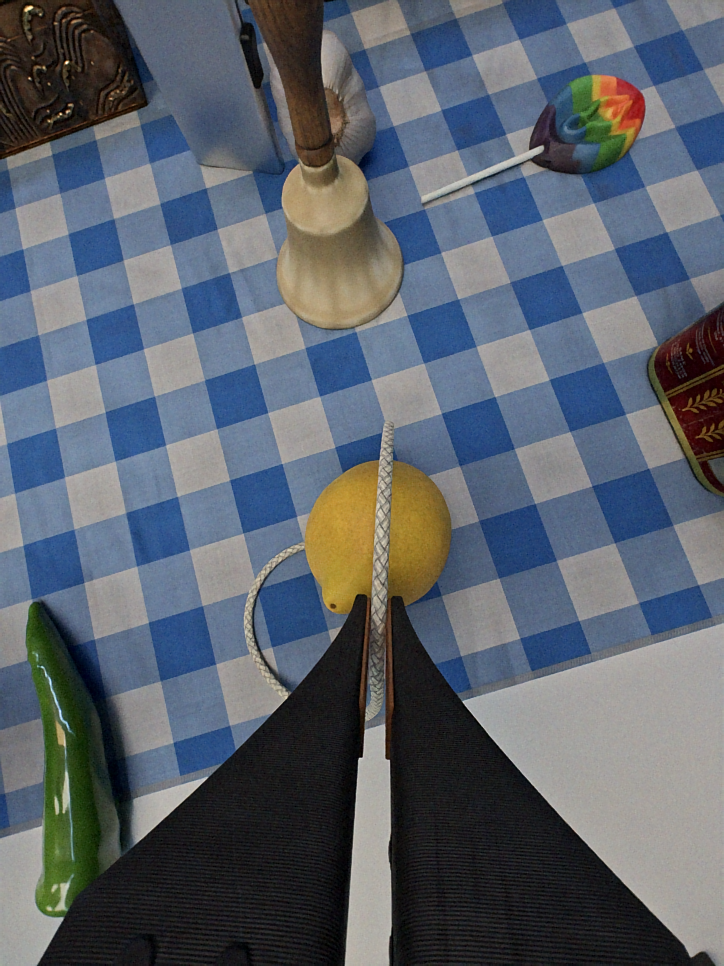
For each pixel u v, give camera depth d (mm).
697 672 183
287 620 198
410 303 217
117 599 205
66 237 238
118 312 229
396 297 218
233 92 192
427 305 216
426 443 206
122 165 243
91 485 215
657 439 198
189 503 210
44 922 186
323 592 118
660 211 215
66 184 243
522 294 214
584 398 203
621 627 187
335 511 130
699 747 178
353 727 68
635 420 200
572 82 215
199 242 231
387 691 79
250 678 195
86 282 233
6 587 210
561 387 205
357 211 167
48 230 240
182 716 194
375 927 177
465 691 187
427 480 153
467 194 224
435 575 139
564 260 215
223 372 219
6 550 213
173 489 211
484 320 213
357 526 125
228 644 198
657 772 178
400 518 126
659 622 186
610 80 214
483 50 237
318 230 168
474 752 62
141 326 226
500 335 211
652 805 176
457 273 218
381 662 105
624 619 187
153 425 217
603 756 180
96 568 208
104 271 233
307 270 193
